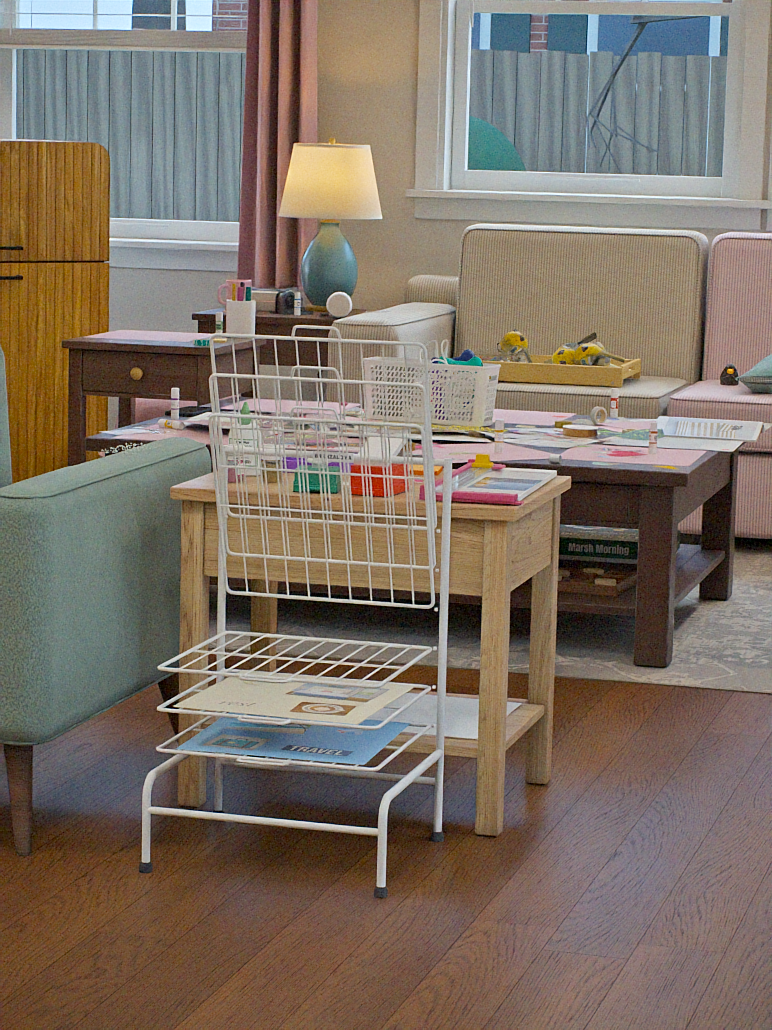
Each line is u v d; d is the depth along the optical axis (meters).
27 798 4.243
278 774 4.810
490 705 4.383
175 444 4.777
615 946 3.841
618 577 6.031
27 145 8.122
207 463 4.845
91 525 4.315
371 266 8.764
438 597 5.941
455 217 8.650
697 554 6.583
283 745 4.172
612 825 4.513
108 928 3.866
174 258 8.935
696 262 8.023
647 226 8.495
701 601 6.665
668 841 4.420
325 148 8.266
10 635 4.166
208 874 4.157
